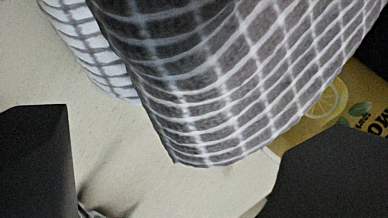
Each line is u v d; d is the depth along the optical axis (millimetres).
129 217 479
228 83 259
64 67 336
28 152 196
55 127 210
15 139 203
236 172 569
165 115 275
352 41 318
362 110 471
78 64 343
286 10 257
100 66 299
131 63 237
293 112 317
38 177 201
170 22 214
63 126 222
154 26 215
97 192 428
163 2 206
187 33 222
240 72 258
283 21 260
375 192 182
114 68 302
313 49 295
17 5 291
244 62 257
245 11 243
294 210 173
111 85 317
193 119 278
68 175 228
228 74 255
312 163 192
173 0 206
